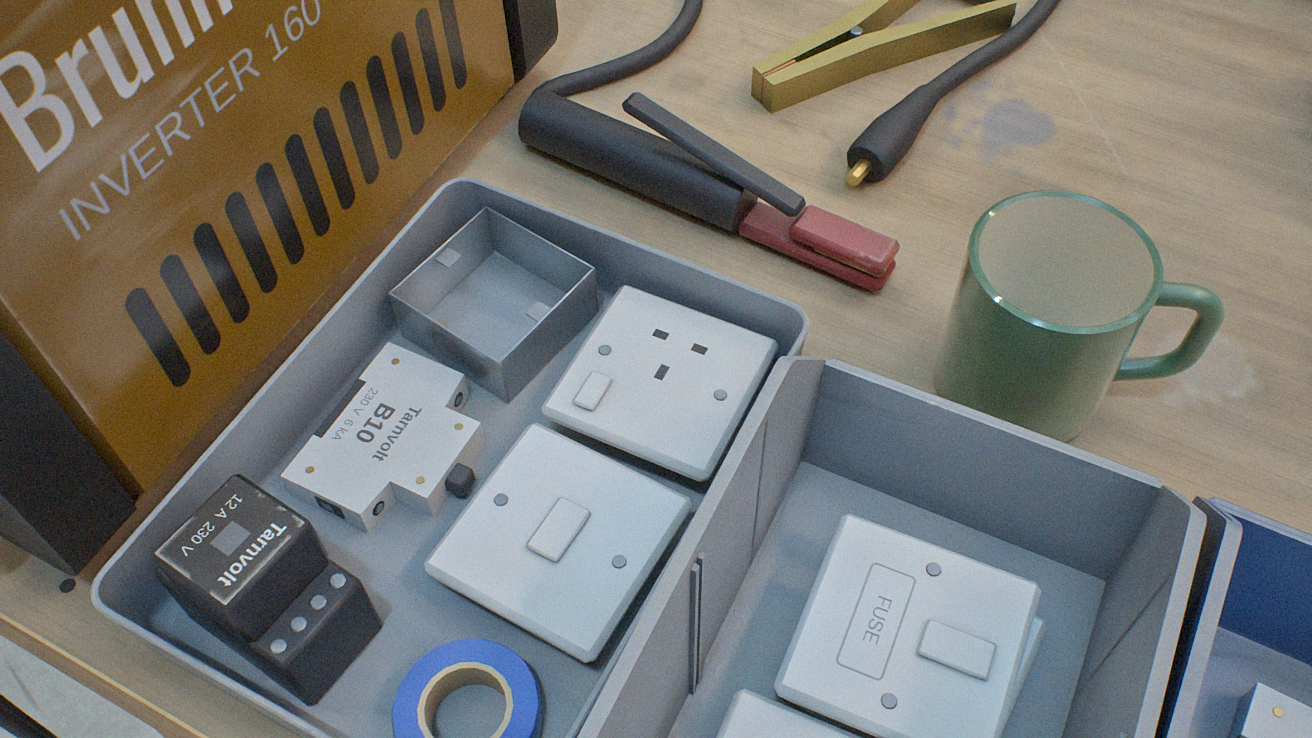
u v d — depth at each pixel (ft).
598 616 1.558
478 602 1.590
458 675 1.558
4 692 4.842
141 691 1.611
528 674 1.536
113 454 1.626
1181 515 1.319
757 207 2.069
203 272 1.644
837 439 1.733
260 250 1.738
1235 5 2.450
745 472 1.375
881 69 2.339
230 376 1.790
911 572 1.561
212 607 1.422
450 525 1.737
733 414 1.744
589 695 1.583
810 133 2.241
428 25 1.904
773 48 2.389
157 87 1.438
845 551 1.580
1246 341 1.937
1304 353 1.921
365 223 1.960
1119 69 2.337
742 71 2.349
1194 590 1.319
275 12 1.574
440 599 1.668
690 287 1.869
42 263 1.383
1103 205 1.693
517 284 2.004
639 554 1.611
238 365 1.797
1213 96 2.287
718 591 1.507
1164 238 2.072
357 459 1.739
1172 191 2.139
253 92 1.595
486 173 2.190
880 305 1.992
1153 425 1.843
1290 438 1.826
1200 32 2.401
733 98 2.302
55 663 1.935
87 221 1.420
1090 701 1.436
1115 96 2.291
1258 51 2.363
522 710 1.508
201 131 1.535
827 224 1.986
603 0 2.488
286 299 1.843
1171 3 2.457
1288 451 1.812
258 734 1.574
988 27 2.375
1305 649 1.583
